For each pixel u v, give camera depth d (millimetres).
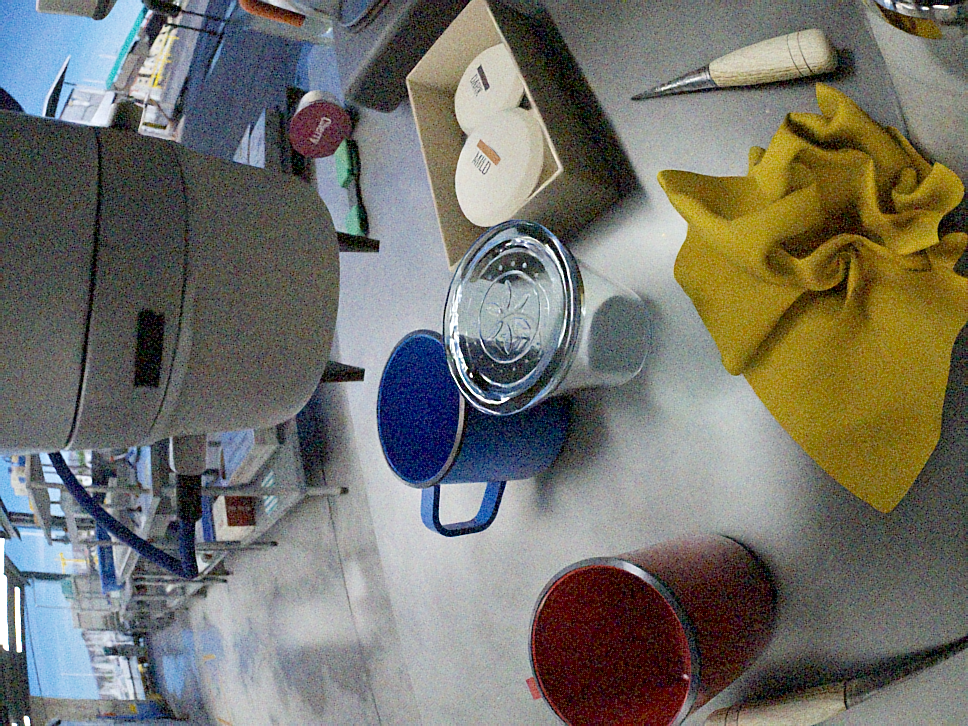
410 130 515
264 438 2414
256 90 4860
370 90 487
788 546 218
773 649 212
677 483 272
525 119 324
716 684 179
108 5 308
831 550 200
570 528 325
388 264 520
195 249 101
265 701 3381
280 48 4435
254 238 127
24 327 73
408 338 325
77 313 82
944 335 145
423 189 485
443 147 412
